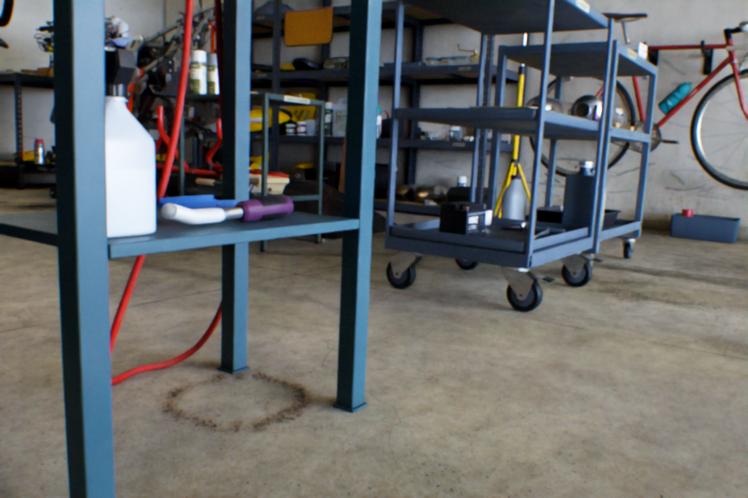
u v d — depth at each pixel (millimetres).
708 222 3662
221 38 1127
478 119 1731
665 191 4077
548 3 1589
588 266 2116
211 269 2161
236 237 782
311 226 897
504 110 1682
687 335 1612
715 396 1191
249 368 1220
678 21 3919
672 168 4038
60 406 1009
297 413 1028
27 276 1922
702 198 3961
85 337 633
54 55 599
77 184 605
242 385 1136
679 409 1121
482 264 2516
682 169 4007
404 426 998
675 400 1163
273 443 921
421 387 1166
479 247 1784
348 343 1032
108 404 664
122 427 948
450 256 1819
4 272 1962
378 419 1019
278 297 1806
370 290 1951
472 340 1477
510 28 2135
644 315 1803
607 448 956
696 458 934
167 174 1057
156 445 898
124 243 656
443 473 858
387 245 1935
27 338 1337
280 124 5165
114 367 1195
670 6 3933
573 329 1617
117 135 670
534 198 1667
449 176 4916
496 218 2350
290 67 5293
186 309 1632
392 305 1774
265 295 1823
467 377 1230
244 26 1105
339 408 1052
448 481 838
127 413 998
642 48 2556
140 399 1054
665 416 1087
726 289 2245
